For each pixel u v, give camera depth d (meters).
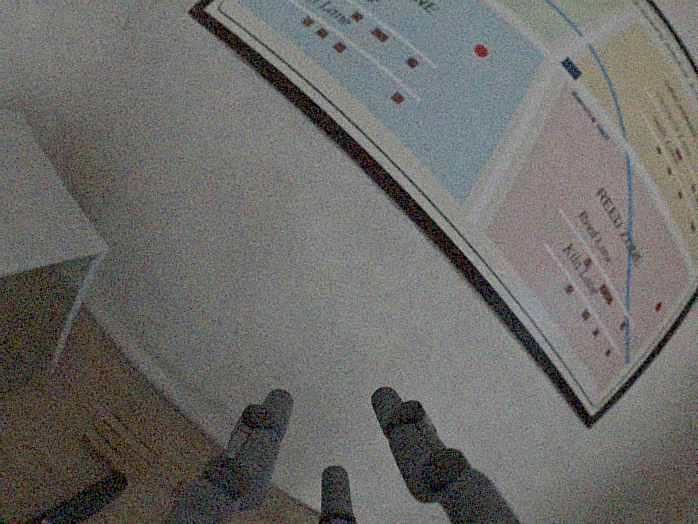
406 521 0.545
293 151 0.418
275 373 0.481
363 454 0.507
